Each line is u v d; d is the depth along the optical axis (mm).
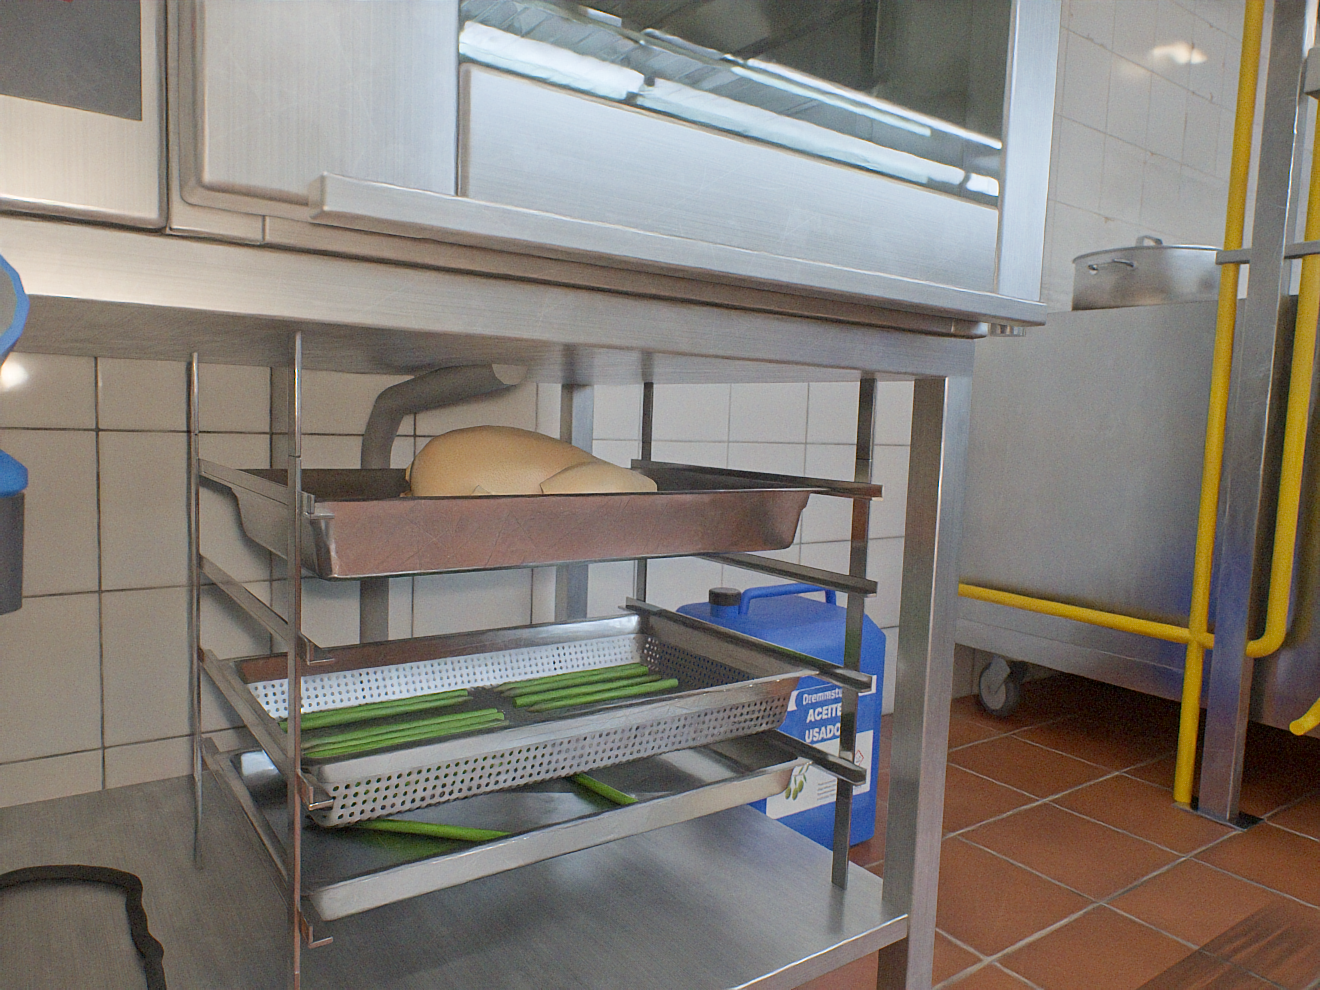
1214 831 1529
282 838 824
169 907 866
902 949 910
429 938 831
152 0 451
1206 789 1593
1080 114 2294
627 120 552
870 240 683
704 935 853
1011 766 1790
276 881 673
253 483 706
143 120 454
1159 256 1788
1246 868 1401
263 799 903
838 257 666
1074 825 1532
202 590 1225
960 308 713
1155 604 1727
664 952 823
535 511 752
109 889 893
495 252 569
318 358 920
